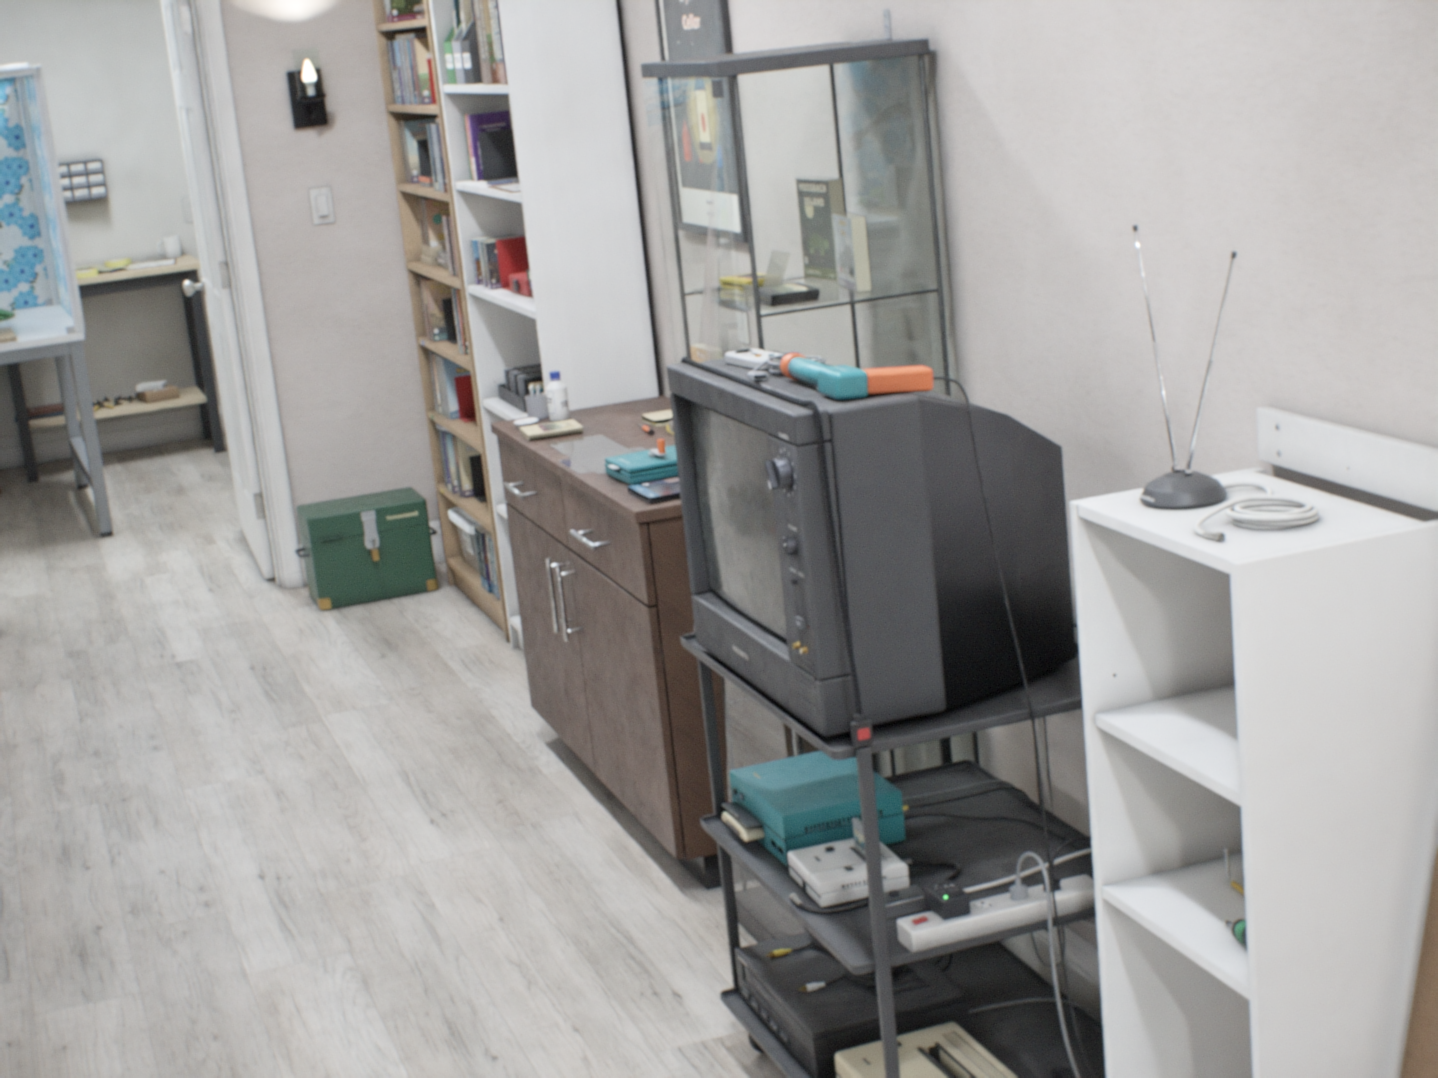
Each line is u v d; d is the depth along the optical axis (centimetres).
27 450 972.7
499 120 599.4
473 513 661.4
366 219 723.0
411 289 695.1
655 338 556.7
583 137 537.2
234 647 670.7
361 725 581.7
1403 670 259.5
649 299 555.8
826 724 304.6
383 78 679.9
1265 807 256.8
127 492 930.4
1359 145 264.5
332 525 698.1
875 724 307.4
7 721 618.0
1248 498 269.4
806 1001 350.7
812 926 321.3
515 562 541.9
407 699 600.3
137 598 744.5
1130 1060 304.1
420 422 741.6
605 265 545.0
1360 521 261.9
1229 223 295.1
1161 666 293.7
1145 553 289.6
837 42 404.8
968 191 369.9
